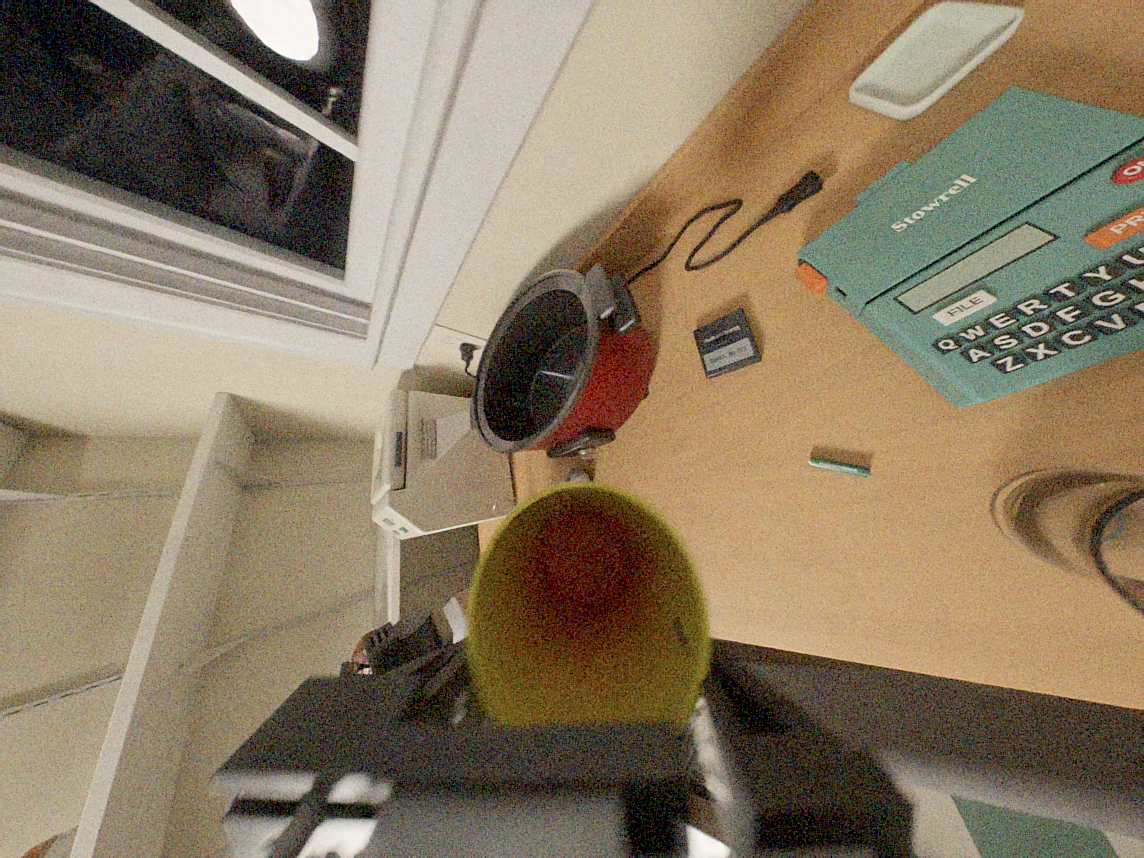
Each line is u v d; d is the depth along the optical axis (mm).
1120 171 136
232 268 380
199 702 530
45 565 474
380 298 387
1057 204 152
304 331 428
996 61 192
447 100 219
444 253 360
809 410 262
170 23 205
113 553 529
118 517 549
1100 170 142
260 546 680
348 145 297
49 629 454
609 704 82
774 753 52
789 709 59
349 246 400
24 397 424
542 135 275
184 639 463
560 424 307
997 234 167
